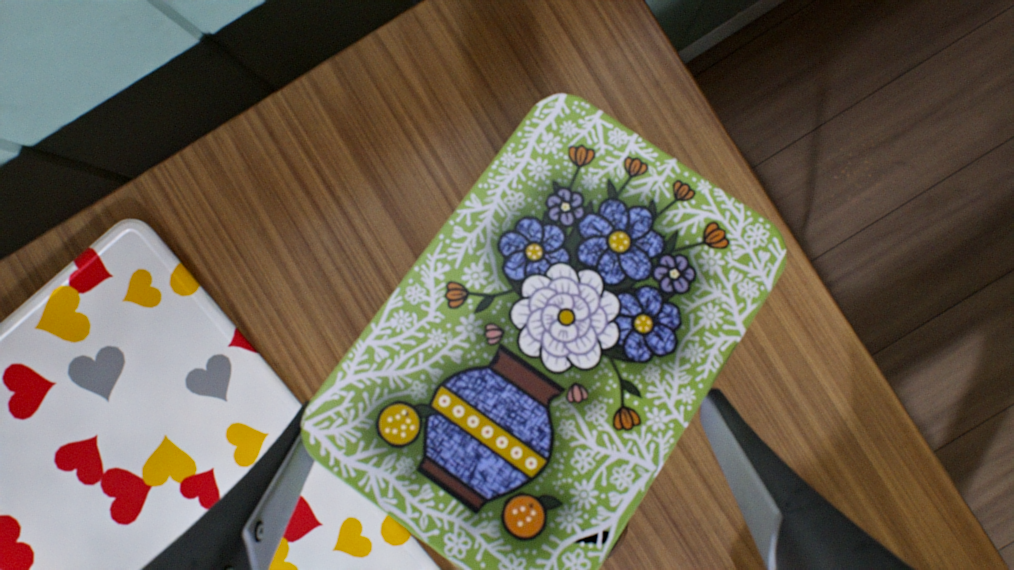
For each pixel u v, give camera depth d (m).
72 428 0.327
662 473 0.319
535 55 0.327
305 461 0.141
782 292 0.320
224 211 0.330
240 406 0.325
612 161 0.148
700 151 0.323
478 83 0.328
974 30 1.062
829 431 0.317
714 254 0.145
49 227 0.426
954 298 1.051
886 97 1.064
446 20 0.329
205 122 0.416
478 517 0.131
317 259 0.328
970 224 1.054
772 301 0.320
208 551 0.106
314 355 0.326
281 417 0.324
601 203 0.146
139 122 0.377
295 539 0.322
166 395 0.326
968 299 1.050
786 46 1.072
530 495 0.132
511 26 0.328
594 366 0.138
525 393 0.137
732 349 0.141
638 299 0.142
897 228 1.057
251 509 0.117
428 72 0.329
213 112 0.411
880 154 1.062
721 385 0.319
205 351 0.326
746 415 0.319
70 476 0.327
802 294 0.319
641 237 0.145
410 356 0.137
